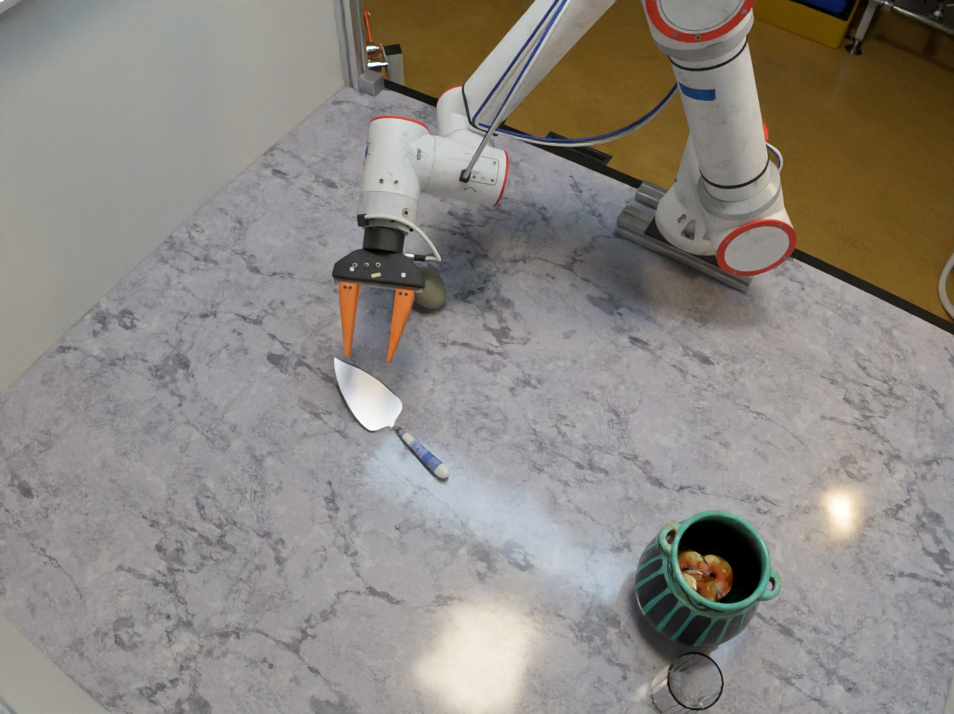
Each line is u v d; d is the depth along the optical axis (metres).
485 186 0.979
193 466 1.034
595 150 2.571
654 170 2.518
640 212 1.275
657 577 0.831
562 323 1.186
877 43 3.083
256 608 0.923
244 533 0.980
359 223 0.943
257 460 1.042
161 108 1.128
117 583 0.934
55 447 1.045
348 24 1.392
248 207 1.325
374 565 0.960
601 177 1.382
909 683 0.869
